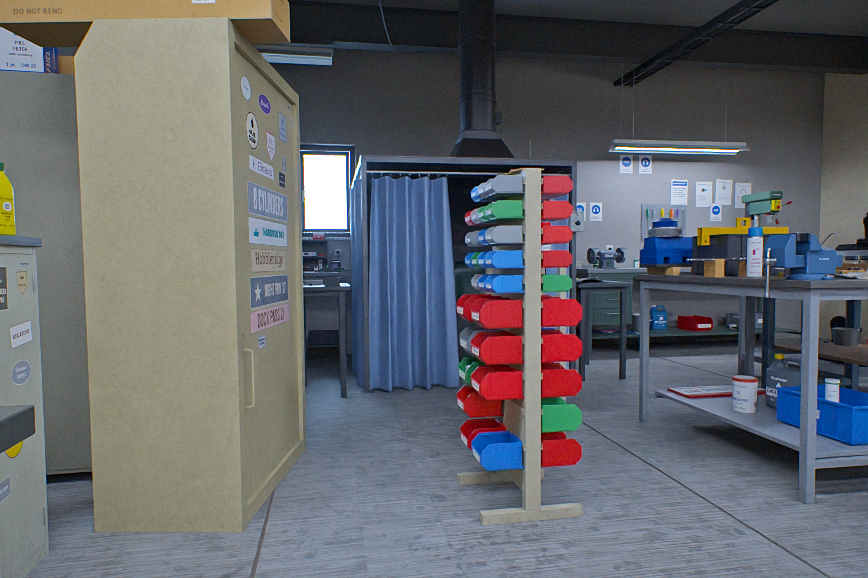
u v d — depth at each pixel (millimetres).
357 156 6158
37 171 2533
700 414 3695
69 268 2576
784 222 7100
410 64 6204
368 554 1961
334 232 6263
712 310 6994
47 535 1989
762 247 2755
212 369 2100
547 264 2160
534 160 4532
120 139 2064
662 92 6729
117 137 2064
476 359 2528
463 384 4649
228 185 2060
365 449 3057
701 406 3147
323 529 2147
